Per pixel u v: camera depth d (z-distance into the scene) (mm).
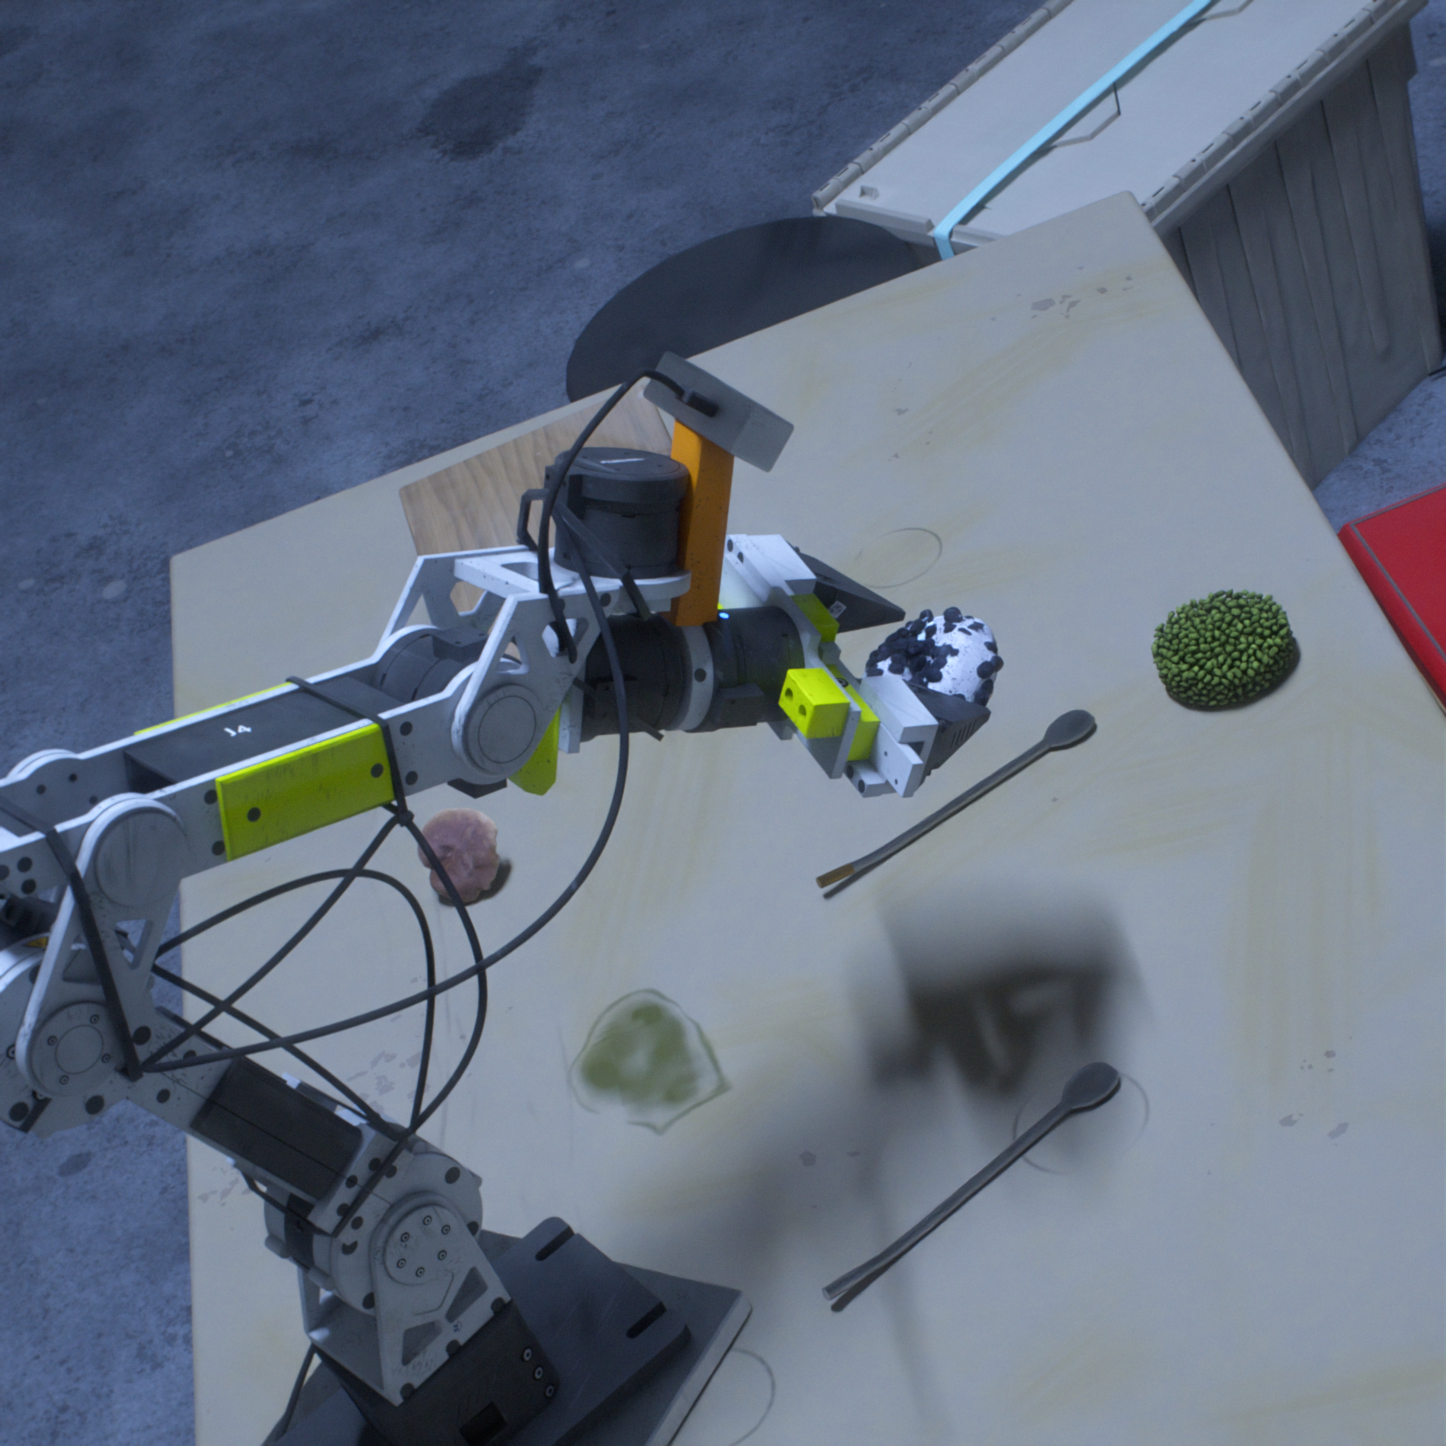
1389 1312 1417
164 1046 1260
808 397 2157
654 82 4321
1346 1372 1399
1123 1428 1413
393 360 3950
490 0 4704
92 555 3812
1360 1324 1417
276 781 1265
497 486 2163
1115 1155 1540
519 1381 1476
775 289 2527
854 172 3008
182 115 4734
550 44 4520
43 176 4722
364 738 1289
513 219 4140
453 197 4244
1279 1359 1416
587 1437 1486
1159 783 1739
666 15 4473
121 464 3963
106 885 1217
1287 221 2963
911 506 2019
